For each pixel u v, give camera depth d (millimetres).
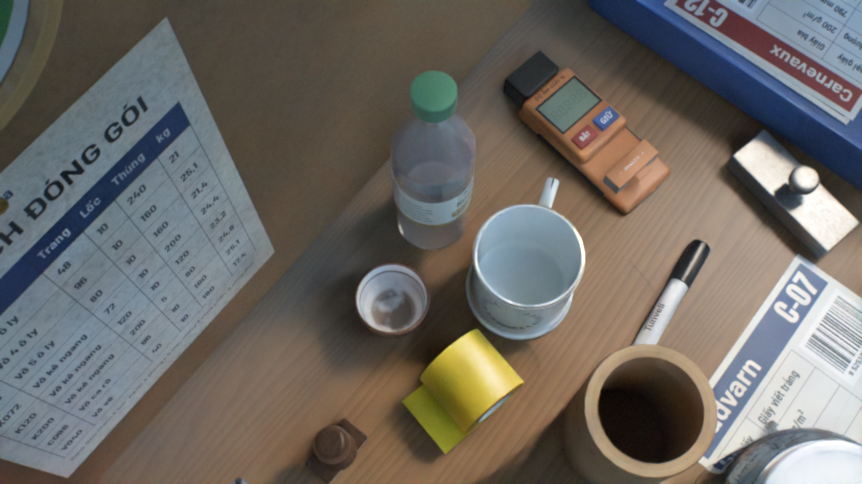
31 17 215
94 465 635
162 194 479
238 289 653
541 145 843
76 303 475
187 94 439
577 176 833
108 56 373
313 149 609
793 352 777
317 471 728
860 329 784
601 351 776
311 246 807
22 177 374
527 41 882
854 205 825
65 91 364
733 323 786
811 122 794
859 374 770
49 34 222
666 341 780
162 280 543
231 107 483
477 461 744
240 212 574
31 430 521
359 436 738
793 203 801
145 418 661
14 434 507
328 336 779
